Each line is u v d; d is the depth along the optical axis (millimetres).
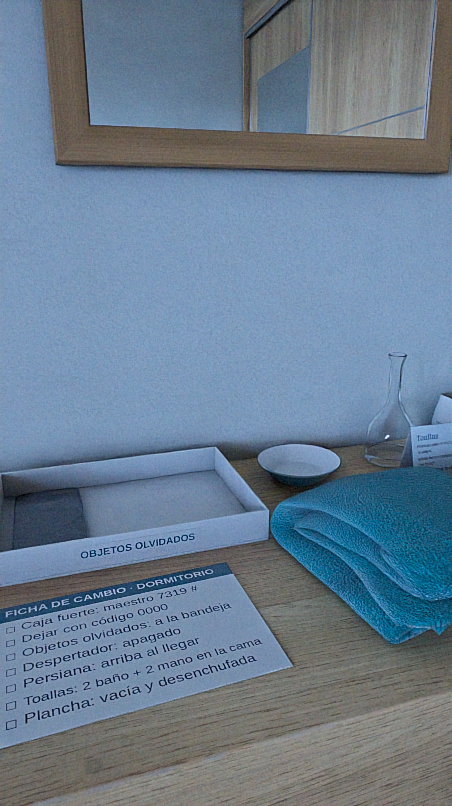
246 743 366
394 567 455
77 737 372
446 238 816
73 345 706
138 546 558
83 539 539
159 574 545
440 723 429
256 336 773
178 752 360
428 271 823
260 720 383
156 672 424
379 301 813
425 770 440
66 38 593
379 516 496
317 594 514
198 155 663
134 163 647
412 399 876
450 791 456
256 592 518
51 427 726
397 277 811
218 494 701
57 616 485
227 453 809
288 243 750
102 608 495
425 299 834
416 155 741
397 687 410
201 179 695
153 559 568
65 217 663
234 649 446
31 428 719
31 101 621
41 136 633
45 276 674
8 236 651
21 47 605
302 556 555
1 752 361
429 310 841
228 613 488
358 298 802
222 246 726
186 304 733
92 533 613
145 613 488
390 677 419
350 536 511
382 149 726
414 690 408
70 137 619
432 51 714
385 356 841
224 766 361
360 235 776
